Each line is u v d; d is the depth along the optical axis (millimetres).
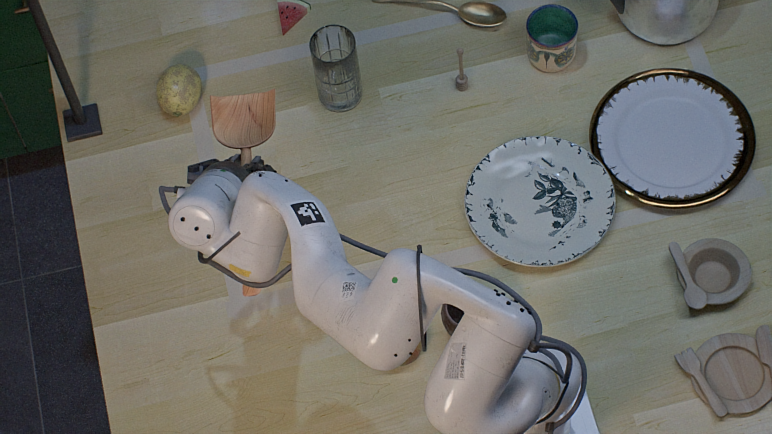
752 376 2557
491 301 1959
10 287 3673
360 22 2925
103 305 2687
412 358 2574
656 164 2744
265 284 2173
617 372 2579
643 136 2771
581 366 2278
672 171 2736
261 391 2599
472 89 2844
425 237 2713
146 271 2713
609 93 2794
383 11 2934
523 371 2054
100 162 2818
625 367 2582
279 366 2618
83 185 2798
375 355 1965
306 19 2935
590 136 2757
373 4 2942
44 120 3625
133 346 2649
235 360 2627
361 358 1980
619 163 2734
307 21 2933
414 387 2587
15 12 3225
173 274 2707
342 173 2780
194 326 2660
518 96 2832
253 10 2951
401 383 2592
